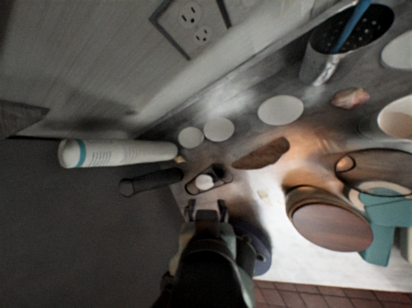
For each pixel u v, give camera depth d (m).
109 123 0.403
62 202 0.318
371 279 0.283
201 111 0.458
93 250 0.311
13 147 0.309
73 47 0.190
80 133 0.406
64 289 0.253
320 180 0.325
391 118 0.269
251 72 0.333
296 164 0.348
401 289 0.264
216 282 0.076
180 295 0.070
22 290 0.223
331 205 0.224
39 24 0.158
